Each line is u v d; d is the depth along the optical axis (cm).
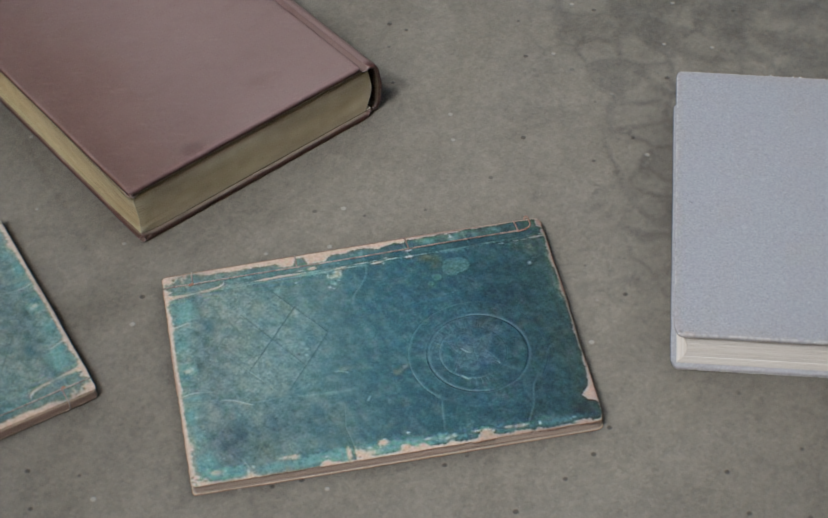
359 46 126.9
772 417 103.8
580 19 128.3
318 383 105.3
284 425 103.2
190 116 116.3
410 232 114.5
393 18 128.9
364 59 119.9
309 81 118.3
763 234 109.4
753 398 104.8
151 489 101.4
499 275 110.7
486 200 116.3
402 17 128.9
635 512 99.6
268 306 109.4
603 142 119.7
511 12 129.0
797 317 104.9
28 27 122.9
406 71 124.9
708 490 100.4
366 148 119.8
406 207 116.0
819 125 115.9
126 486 101.5
